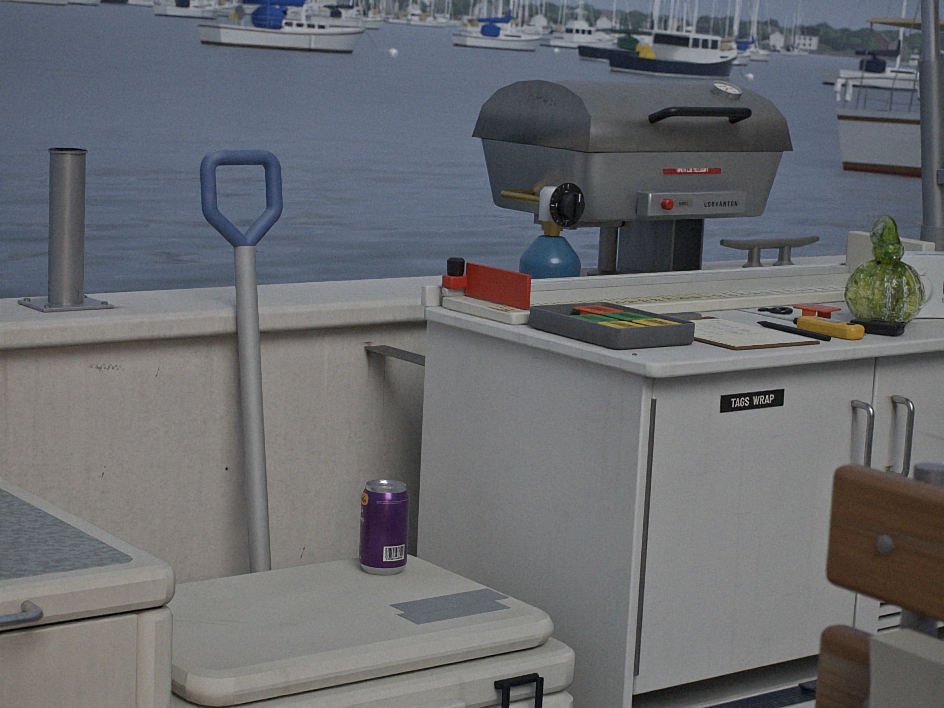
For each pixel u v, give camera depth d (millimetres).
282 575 2730
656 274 3195
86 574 2138
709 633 2730
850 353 2761
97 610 2138
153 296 3042
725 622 2745
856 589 1190
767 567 2778
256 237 2942
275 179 2961
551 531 2750
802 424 2773
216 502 3024
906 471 2865
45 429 2834
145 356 2911
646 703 2810
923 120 4074
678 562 2672
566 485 2718
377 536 2738
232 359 3000
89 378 2862
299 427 3092
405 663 2471
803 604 2835
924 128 4073
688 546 2678
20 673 2099
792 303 3124
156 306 2947
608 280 3099
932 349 2864
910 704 1122
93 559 2192
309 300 3076
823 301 3165
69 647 2129
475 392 2869
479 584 2733
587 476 2681
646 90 3346
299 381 3078
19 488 2491
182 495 2986
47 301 2906
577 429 2692
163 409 2943
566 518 2722
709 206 3340
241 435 3031
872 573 1178
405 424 3213
